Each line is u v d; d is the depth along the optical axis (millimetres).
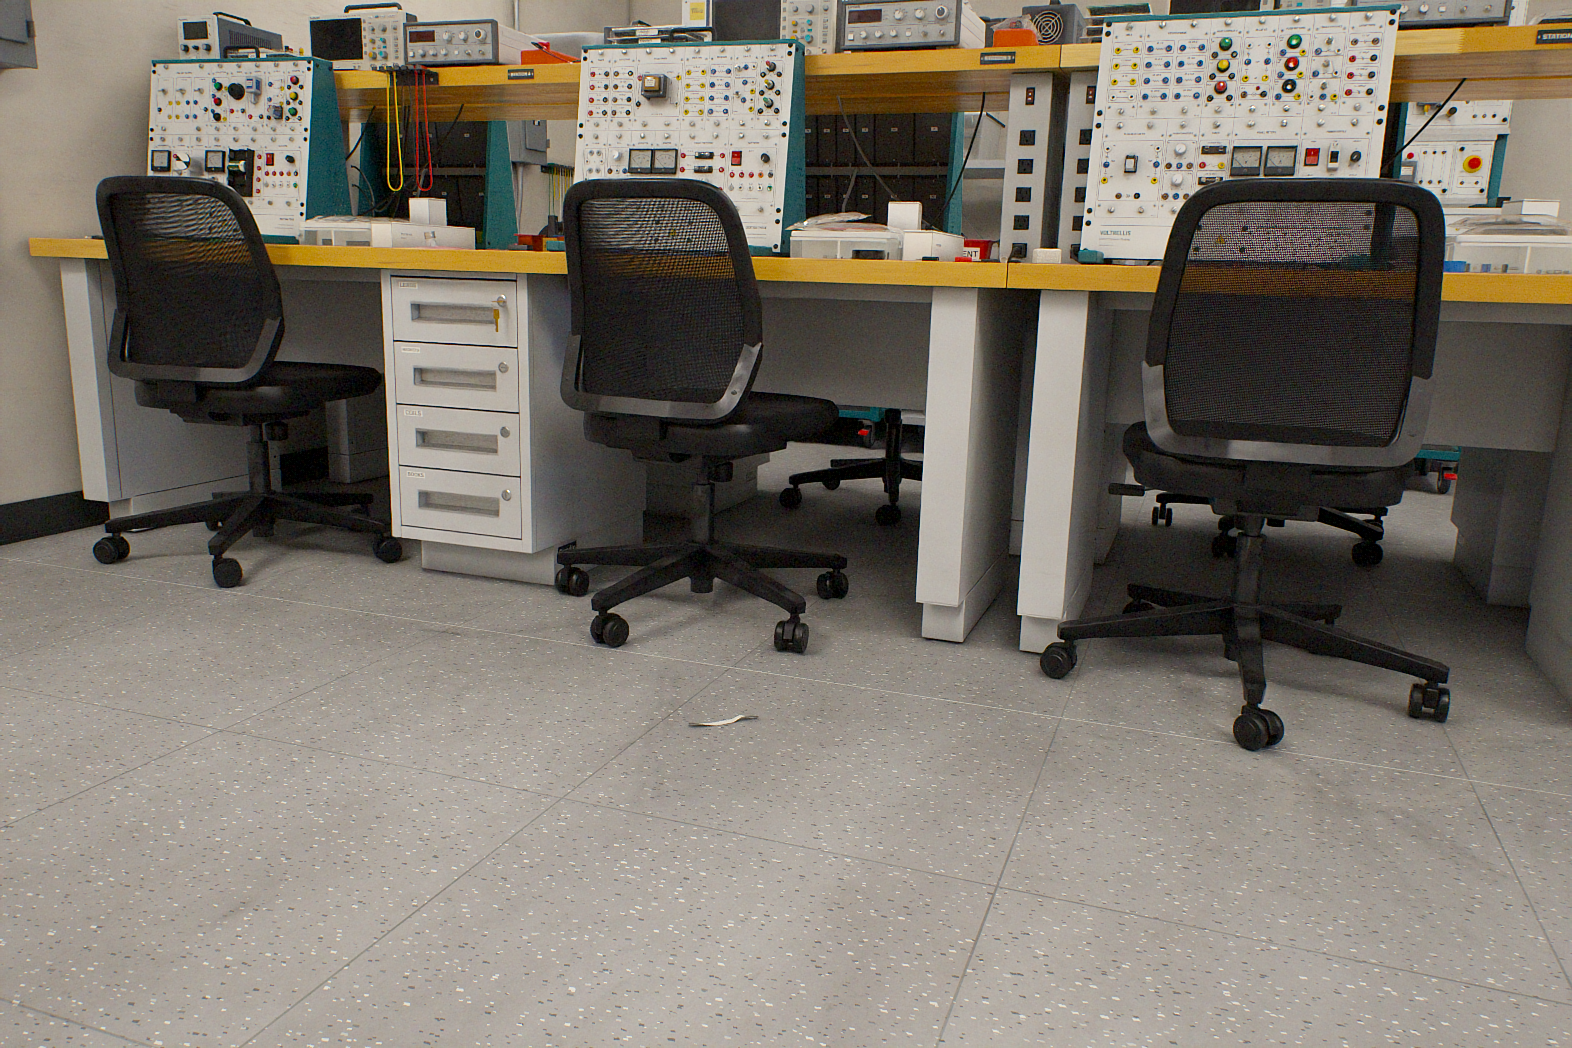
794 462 4639
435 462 2679
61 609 2461
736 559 2473
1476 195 4240
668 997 1209
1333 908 1421
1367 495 1908
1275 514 1971
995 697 2100
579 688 2084
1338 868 1519
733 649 2323
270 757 1762
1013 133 2554
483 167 3913
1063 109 2706
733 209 2126
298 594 2619
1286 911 1411
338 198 3099
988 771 1784
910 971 1266
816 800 1669
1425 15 2228
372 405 3969
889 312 2820
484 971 1244
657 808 1630
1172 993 1241
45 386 3052
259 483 2920
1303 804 1703
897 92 2847
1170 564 3132
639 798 1659
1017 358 2689
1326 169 2149
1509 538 2778
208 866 1443
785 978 1247
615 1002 1198
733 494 3738
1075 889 1446
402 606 2550
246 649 2243
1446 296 1889
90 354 2976
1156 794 1721
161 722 1882
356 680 2093
